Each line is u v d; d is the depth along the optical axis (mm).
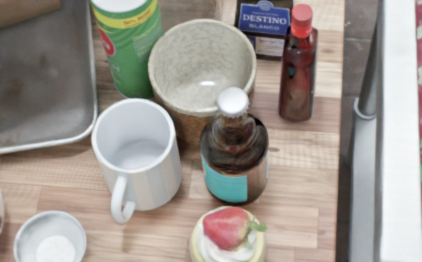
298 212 898
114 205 824
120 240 892
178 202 909
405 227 895
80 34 1007
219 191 869
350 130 1955
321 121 947
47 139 945
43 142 922
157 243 889
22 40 1010
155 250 885
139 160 926
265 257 866
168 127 860
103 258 884
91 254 886
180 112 852
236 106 755
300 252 877
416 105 962
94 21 1023
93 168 932
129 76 920
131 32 845
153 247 887
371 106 1653
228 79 955
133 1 818
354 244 1571
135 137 924
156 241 890
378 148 946
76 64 991
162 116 857
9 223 907
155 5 845
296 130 943
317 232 887
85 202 914
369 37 2070
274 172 921
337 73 975
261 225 833
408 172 924
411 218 900
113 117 868
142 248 887
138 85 936
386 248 886
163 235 893
